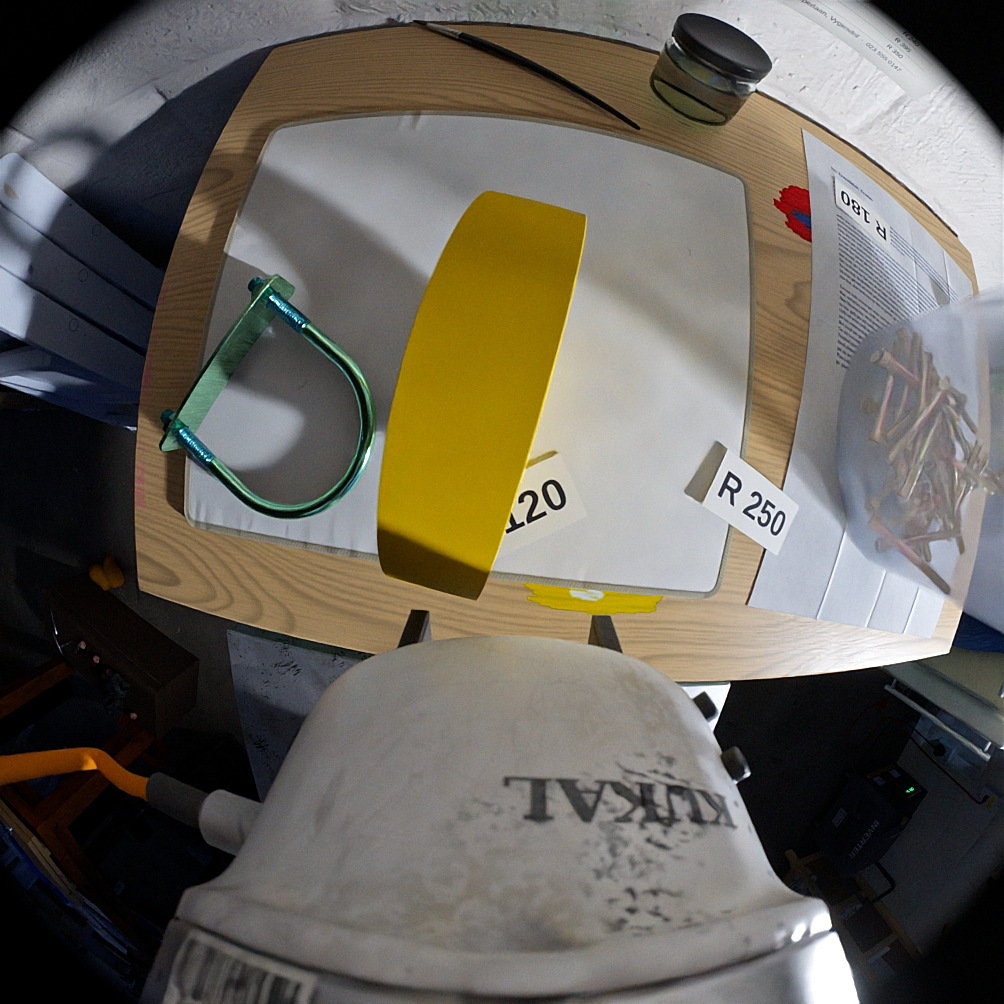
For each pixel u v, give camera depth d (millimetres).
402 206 164
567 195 164
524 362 65
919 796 783
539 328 65
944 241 164
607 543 186
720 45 94
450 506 74
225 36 115
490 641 63
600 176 163
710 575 189
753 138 160
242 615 192
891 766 1036
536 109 160
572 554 187
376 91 155
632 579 189
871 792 945
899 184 167
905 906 517
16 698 630
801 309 176
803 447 186
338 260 167
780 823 1201
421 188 163
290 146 155
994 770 497
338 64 149
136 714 810
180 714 957
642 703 52
